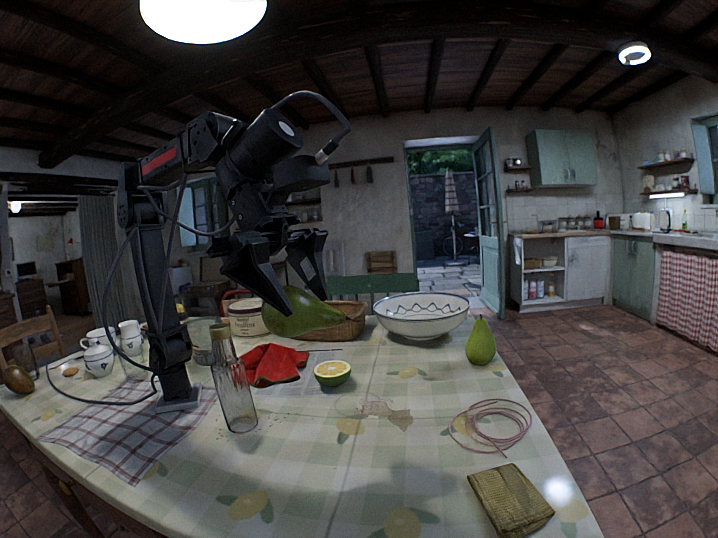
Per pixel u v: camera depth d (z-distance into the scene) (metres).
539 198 3.078
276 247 0.320
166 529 0.214
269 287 0.291
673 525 0.360
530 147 2.933
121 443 0.343
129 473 0.282
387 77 2.360
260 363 0.605
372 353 0.699
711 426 0.641
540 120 2.941
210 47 1.458
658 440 0.787
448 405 0.448
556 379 1.595
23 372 0.415
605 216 2.928
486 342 0.556
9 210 2.930
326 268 3.571
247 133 0.294
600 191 2.908
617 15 1.036
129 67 1.456
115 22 0.983
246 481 0.305
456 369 0.568
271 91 2.337
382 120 3.290
